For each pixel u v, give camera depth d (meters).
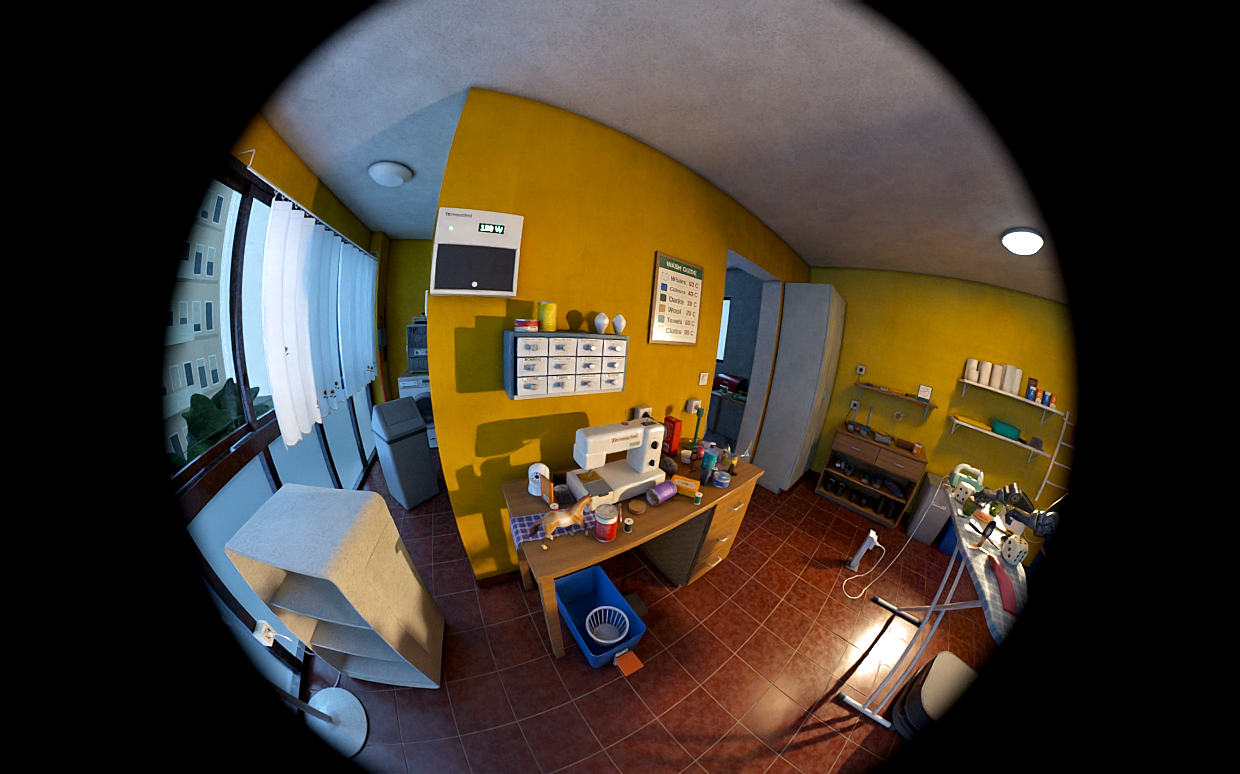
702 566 1.233
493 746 0.330
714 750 0.364
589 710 0.565
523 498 0.925
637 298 1.210
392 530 0.626
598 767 0.321
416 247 2.261
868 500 1.827
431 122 0.637
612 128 0.871
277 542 0.252
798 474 2.258
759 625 0.952
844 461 2.135
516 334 0.801
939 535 1.086
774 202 1.310
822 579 1.167
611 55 0.440
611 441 0.933
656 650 0.873
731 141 0.845
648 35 0.345
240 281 0.314
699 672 0.742
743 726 0.445
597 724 0.506
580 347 0.921
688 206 1.230
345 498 0.523
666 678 0.725
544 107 0.688
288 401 0.655
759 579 1.272
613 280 1.115
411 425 1.536
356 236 1.399
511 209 0.794
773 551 1.498
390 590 0.495
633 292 1.189
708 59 0.410
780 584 1.205
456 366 0.848
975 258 0.651
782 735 0.351
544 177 0.813
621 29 0.326
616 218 1.034
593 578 1.173
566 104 0.699
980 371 0.882
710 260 1.421
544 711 0.533
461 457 0.931
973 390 1.010
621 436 0.954
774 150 0.816
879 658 0.506
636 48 0.404
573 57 0.444
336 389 1.230
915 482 1.297
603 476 1.019
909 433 1.585
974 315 0.934
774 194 1.215
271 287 0.481
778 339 2.167
